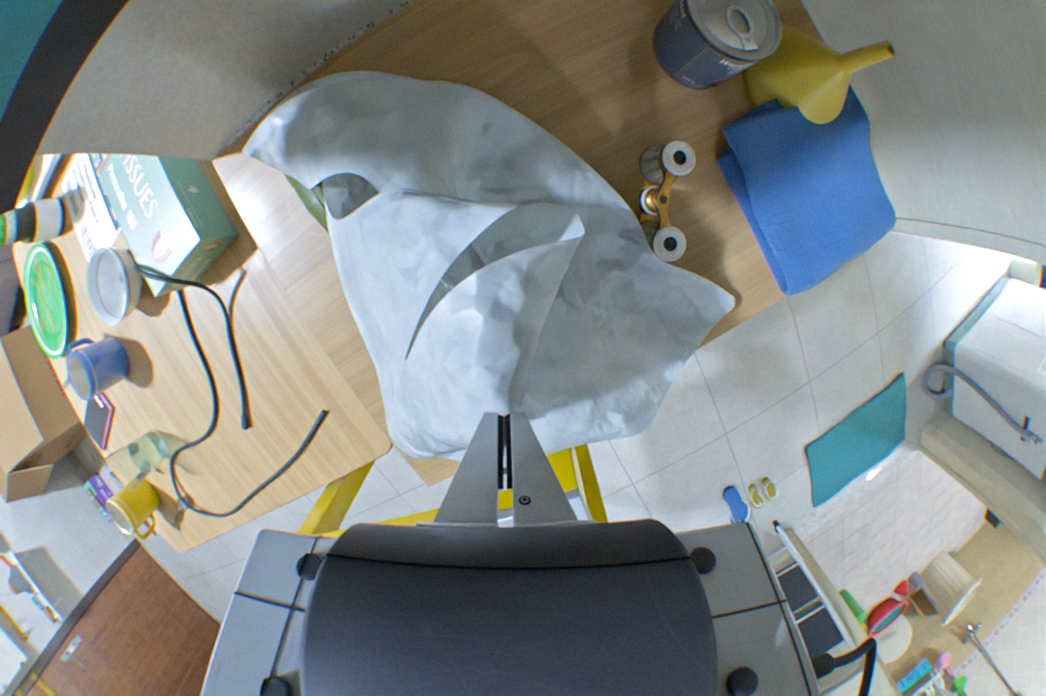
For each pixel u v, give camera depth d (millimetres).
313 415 497
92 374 391
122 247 420
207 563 1655
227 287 442
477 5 252
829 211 276
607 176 295
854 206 272
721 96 271
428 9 252
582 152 290
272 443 513
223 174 290
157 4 101
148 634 1334
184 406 499
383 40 260
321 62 262
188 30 137
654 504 1441
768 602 61
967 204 205
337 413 495
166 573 1748
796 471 1411
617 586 50
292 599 62
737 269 316
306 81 268
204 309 451
